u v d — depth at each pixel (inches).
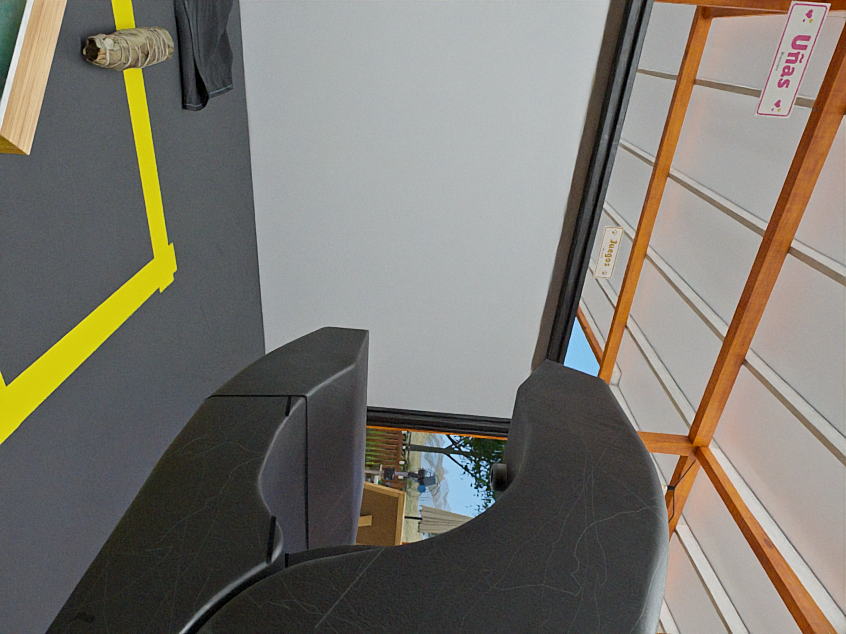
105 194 19.99
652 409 188.65
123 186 21.12
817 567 111.53
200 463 3.45
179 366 27.57
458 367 42.92
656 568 3.02
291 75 33.24
